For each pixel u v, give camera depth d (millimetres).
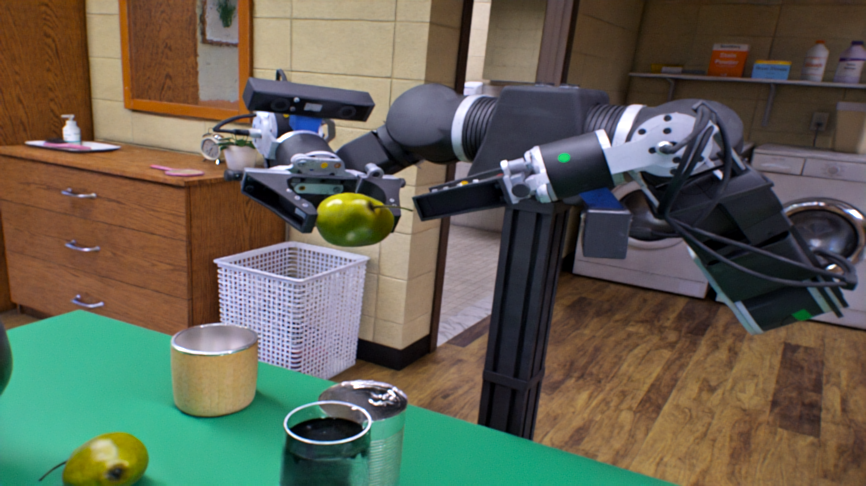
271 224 2454
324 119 751
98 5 2715
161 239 2190
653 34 4007
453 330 2848
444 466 662
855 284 552
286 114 668
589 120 735
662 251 3550
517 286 839
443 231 2443
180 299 2218
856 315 3194
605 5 3401
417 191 2232
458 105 816
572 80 3261
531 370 884
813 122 3688
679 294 3596
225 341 779
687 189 551
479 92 4561
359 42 2180
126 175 2175
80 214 2360
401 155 861
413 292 2384
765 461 1995
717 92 3918
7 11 2503
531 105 747
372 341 2463
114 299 2387
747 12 3749
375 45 2154
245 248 2369
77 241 2407
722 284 573
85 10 2759
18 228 2566
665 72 3806
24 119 2651
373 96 2204
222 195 2217
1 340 575
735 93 3875
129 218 2240
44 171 2399
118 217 2266
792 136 3792
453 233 4676
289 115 710
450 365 2507
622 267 3674
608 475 666
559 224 823
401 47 2112
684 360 2710
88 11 2752
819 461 2014
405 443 698
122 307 2376
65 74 2747
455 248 4256
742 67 3648
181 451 660
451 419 752
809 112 3724
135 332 939
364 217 546
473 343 2731
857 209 3090
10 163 2487
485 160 791
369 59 2178
